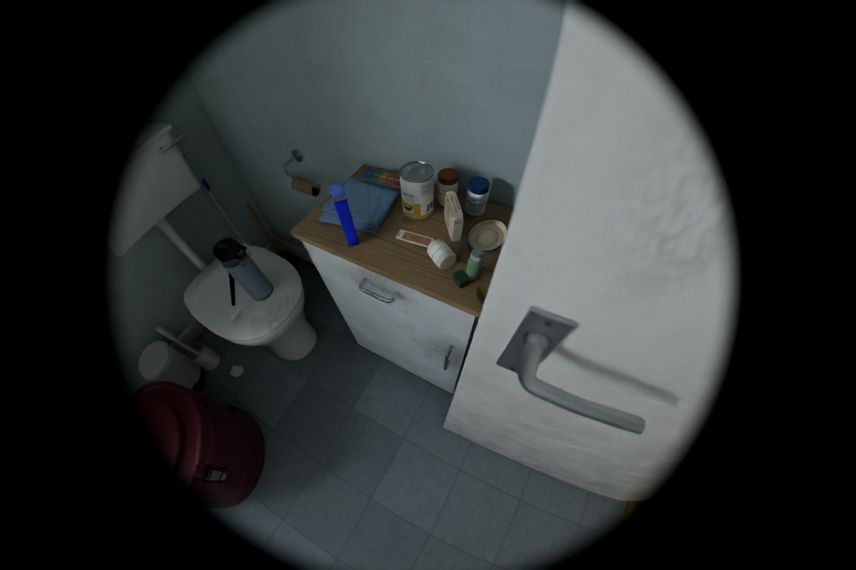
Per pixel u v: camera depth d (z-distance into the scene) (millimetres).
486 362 383
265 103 819
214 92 885
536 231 180
